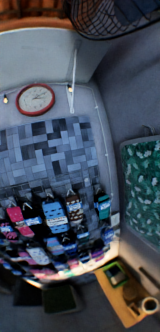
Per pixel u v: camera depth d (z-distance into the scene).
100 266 0.594
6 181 0.327
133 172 0.351
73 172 0.439
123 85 0.297
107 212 0.424
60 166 0.416
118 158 0.496
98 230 0.519
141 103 0.260
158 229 0.227
